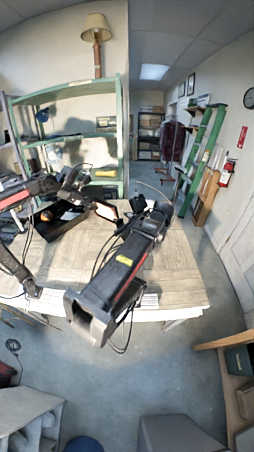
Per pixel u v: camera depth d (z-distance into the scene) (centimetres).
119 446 37.7
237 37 47.2
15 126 80.6
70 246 79.5
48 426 39.2
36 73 77.5
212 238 181.6
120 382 76.3
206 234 196.8
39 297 53.3
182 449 19.4
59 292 56.3
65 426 46.8
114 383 75.7
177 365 83.2
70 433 43.0
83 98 100.3
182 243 79.5
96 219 98.1
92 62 76.2
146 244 28.3
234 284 128.4
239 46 53.4
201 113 174.1
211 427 39.9
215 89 121.7
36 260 71.5
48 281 62.2
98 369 83.8
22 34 45.2
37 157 139.0
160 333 105.1
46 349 92.2
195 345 88.1
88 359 89.5
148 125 409.2
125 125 118.9
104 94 98.2
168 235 84.8
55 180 40.9
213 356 83.4
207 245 180.3
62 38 56.6
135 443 39.3
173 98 283.4
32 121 111.6
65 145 133.1
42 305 53.3
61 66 76.4
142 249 27.3
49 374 76.7
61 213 105.0
